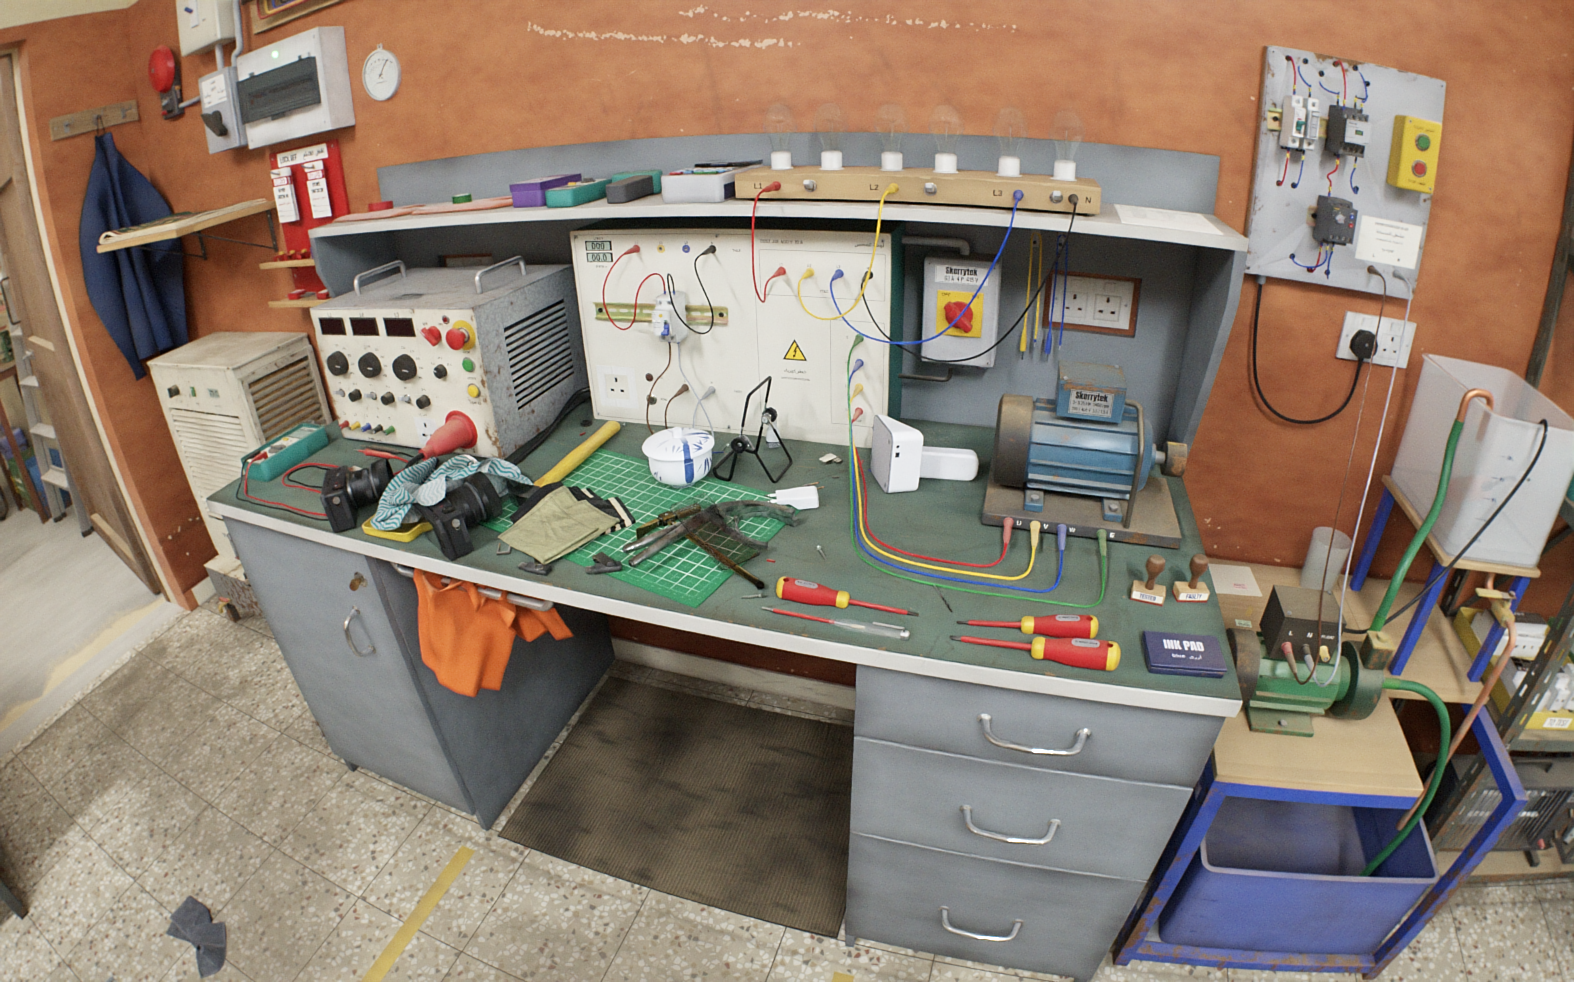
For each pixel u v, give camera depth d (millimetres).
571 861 1495
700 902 1411
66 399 2189
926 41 1149
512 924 1352
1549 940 958
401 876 1433
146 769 1611
